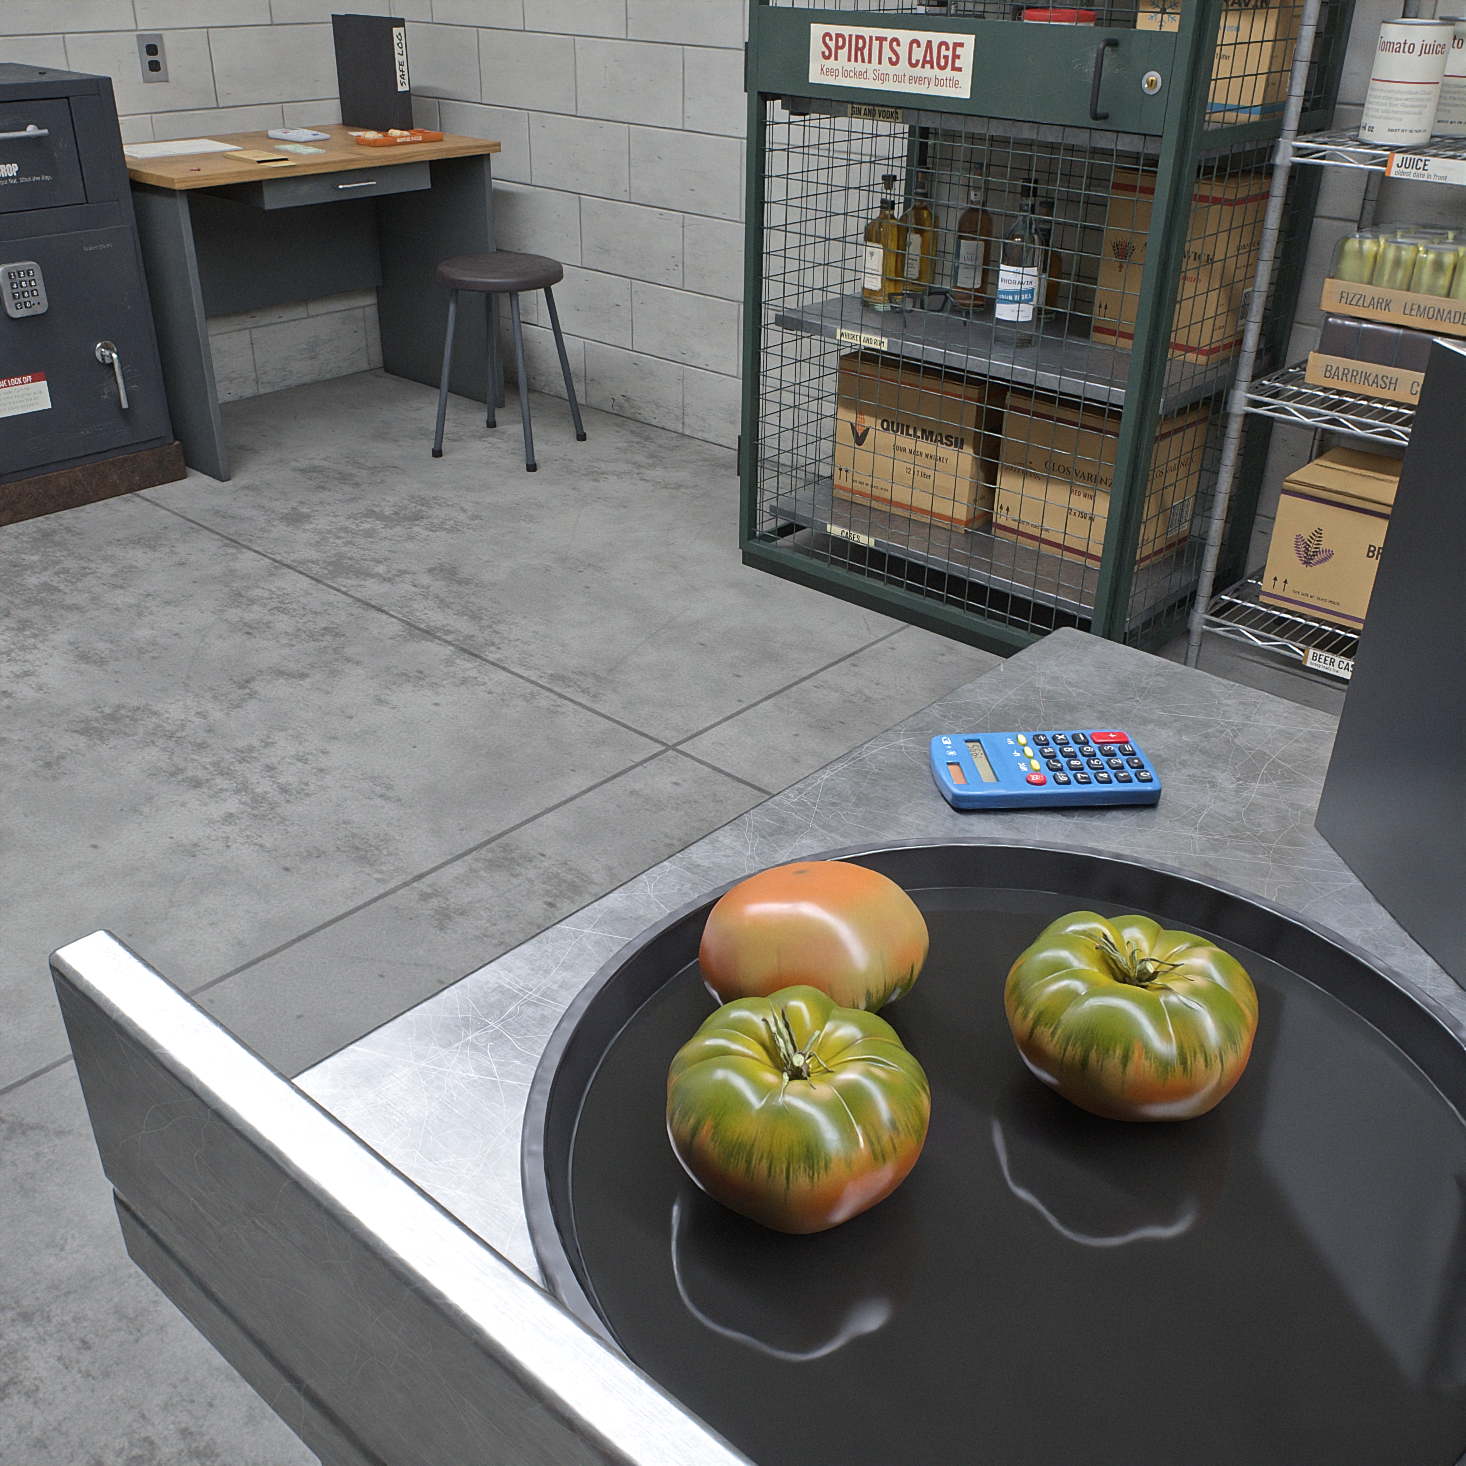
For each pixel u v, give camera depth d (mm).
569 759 2567
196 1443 1407
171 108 3975
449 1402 366
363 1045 577
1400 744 651
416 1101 550
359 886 2220
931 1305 462
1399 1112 536
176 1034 431
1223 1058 501
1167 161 2346
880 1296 465
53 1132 1762
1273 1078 553
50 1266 1587
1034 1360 443
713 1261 478
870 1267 475
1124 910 650
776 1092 469
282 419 4259
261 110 4167
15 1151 1733
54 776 2485
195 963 2050
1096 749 772
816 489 3428
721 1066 477
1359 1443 418
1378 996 580
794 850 703
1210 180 2695
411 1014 593
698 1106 470
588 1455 322
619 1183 508
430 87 4388
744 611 3130
